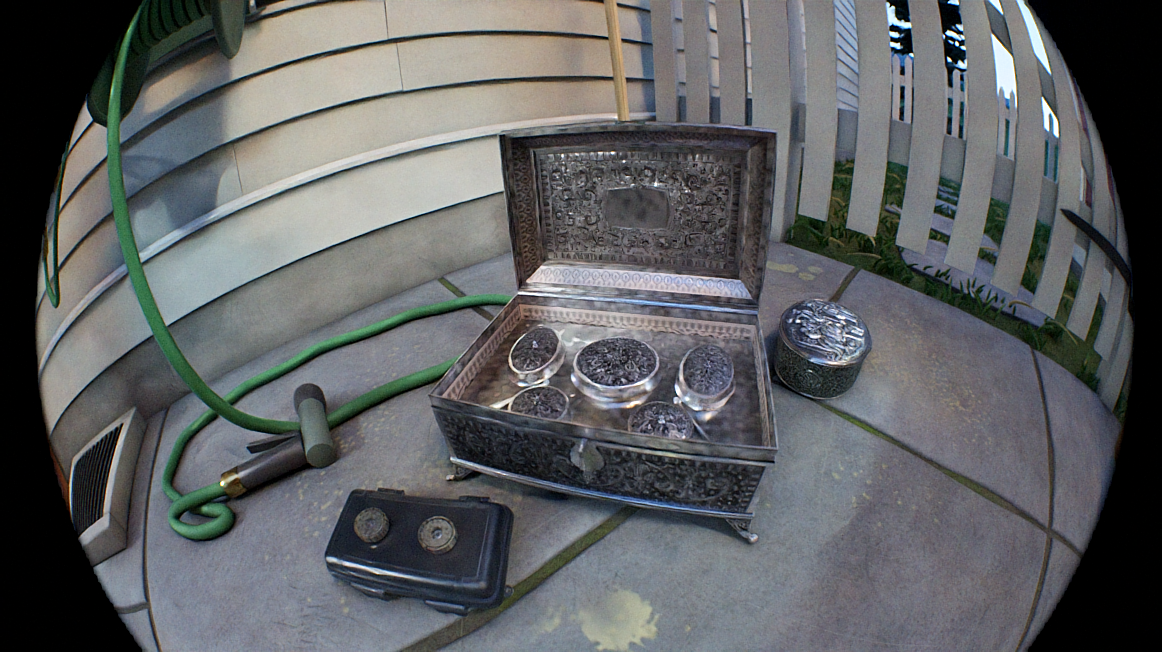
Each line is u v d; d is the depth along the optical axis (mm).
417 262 671
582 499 293
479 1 525
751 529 245
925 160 440
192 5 107
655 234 351
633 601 214
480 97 626
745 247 326
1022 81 189
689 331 355
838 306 421
